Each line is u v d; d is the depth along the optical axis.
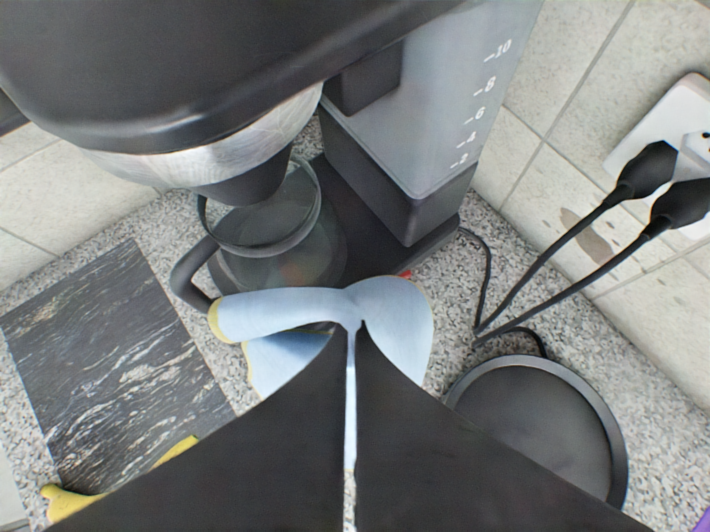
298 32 0.152
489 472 0.058
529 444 0.381
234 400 0.422
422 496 0.054
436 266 0.470
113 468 0.400
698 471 0.380
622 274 0.382
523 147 0.392
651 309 0.378
